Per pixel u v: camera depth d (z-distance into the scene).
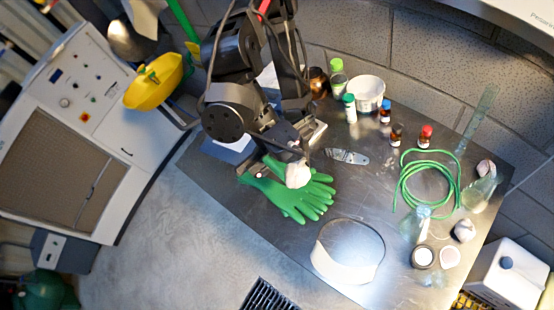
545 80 0.370
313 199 0.586
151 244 1.470
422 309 0.537
